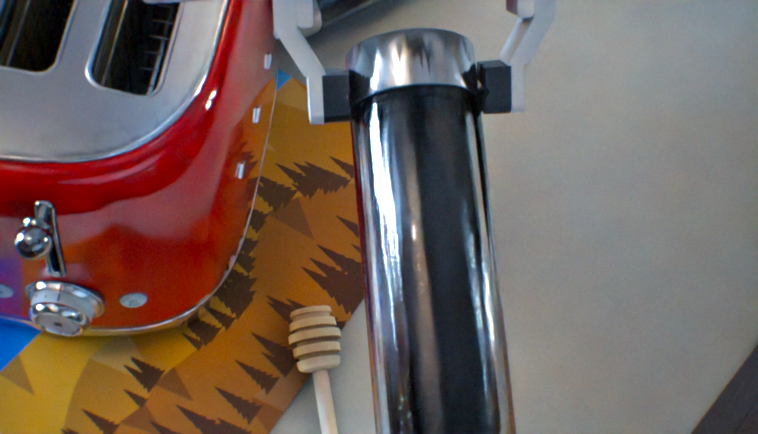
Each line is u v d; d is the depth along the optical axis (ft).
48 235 1.874
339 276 2.568
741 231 2.776
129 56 2.465
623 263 2.693
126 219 1.986
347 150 2.704
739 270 2.730
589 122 2.844
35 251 1.859
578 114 2.849
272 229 2.593
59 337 2.418
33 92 1.915
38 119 1.900
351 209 2.642
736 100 2.938
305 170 2.667
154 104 1.951
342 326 2.520
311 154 2.686
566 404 2.526
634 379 2.574
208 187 2.078
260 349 2.471
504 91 1.326
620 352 2.596
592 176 2.780
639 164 2.814
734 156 2.865
